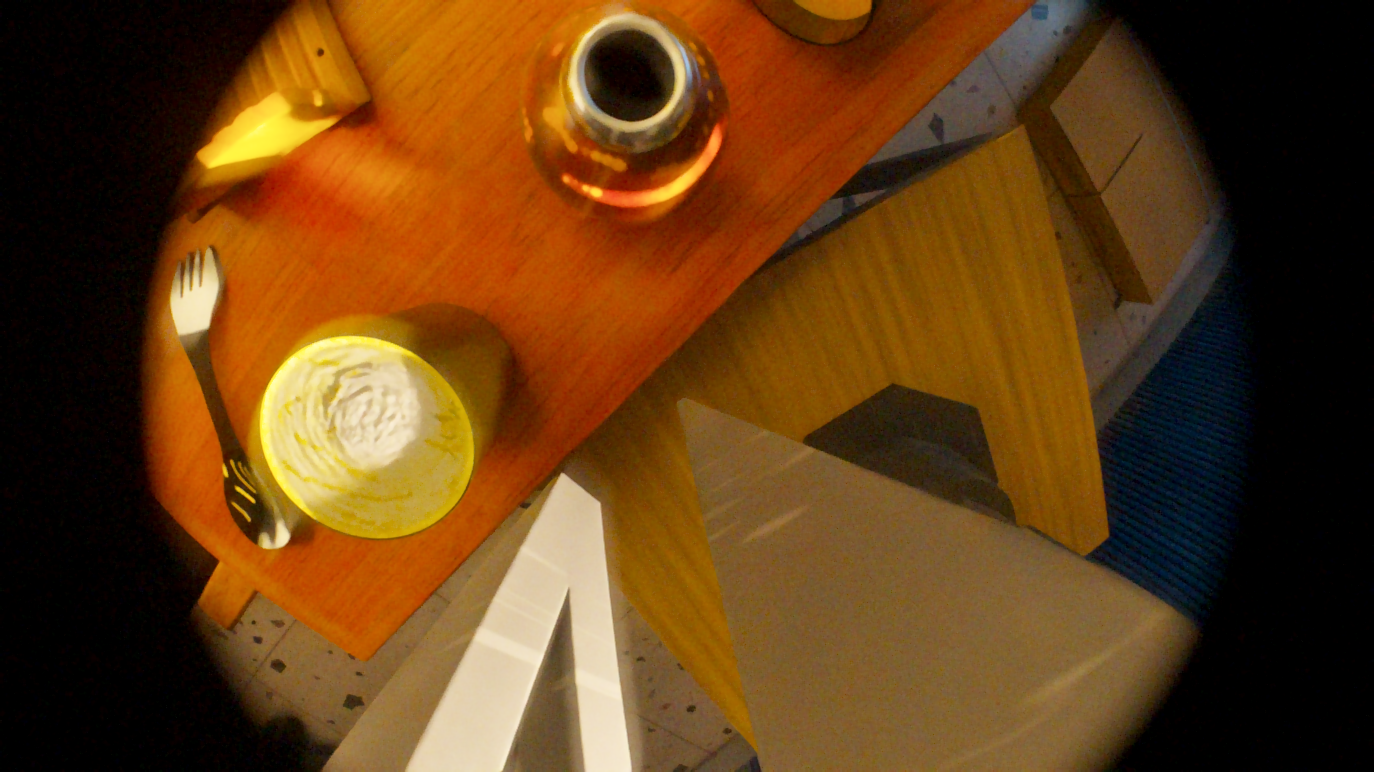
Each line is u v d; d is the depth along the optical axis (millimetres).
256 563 268
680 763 1412
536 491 1077
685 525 386
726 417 58
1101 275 1245
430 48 219
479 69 227
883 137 279
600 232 262
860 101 270
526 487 292
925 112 1023
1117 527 1062
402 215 238
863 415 382
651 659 1271
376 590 290
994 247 376
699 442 57
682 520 384
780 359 364
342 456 166
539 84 178
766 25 249
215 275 220
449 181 239
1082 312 1263
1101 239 1167
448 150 235
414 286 249
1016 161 360
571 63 161
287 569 274
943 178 351
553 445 288
